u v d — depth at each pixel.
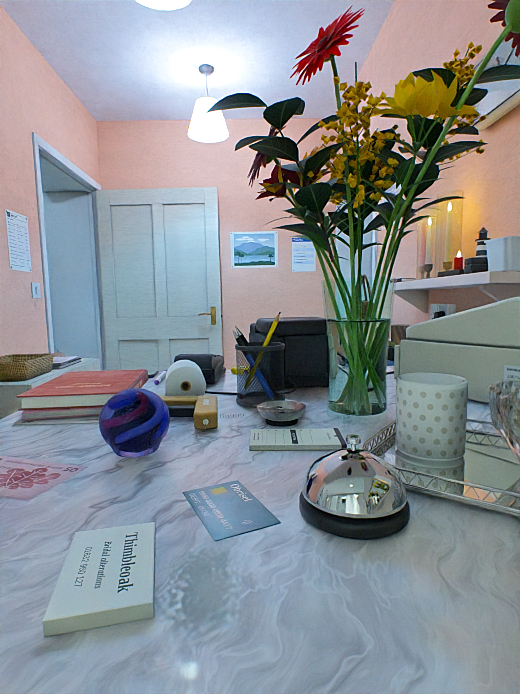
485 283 1.045
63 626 0.214
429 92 0.438
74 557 0.264
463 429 0.411
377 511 0.291
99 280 3.462
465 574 0.255
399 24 2.037
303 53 0.488
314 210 0.520
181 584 0.251
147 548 0.272
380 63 2.327
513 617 0.220
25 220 2.254
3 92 2.076
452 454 0.407
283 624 0.219
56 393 0.620
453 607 0.228
